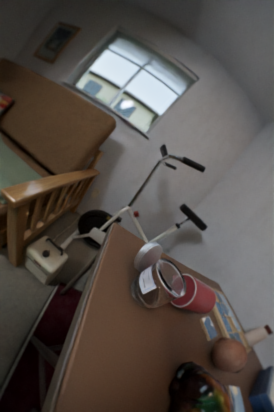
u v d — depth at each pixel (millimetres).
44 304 403
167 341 116
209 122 848
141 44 583
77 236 858
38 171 645
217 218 844
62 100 577
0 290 295
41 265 408
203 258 732
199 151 967
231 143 903
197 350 115
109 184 1123
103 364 60
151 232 1331
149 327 128
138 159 1025
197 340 136
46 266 412
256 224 516
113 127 727
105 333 93
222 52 452
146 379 57
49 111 579
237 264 493
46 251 444
